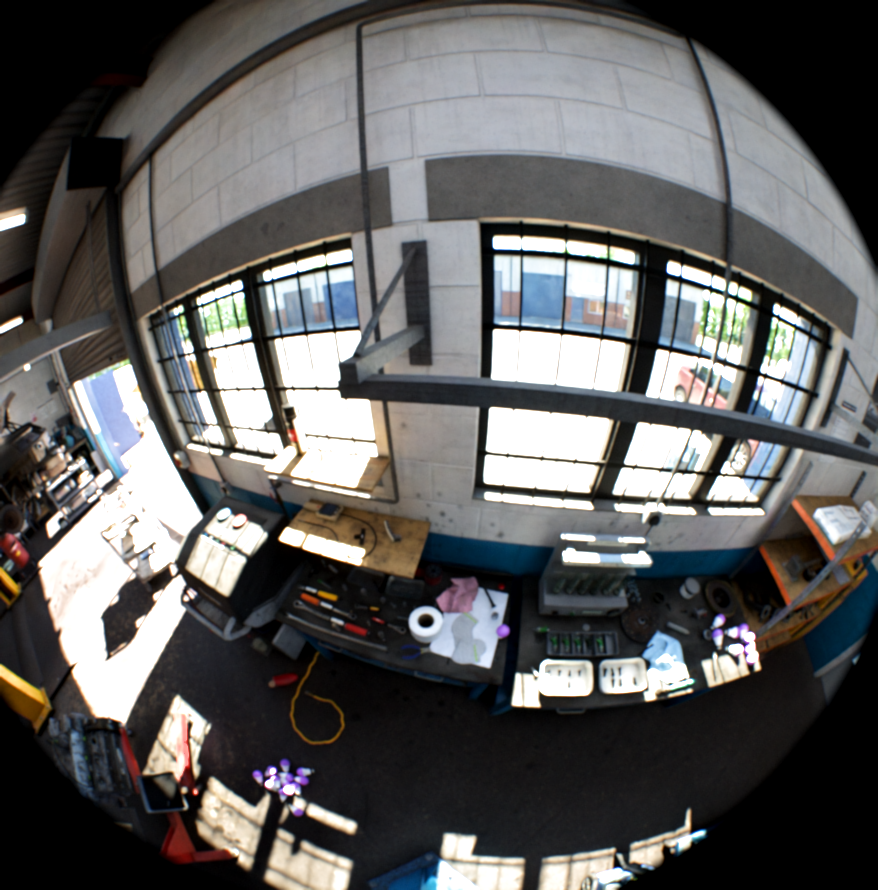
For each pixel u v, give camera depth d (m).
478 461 1.176
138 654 1.260
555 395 0.419
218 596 1.061
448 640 1.110
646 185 0.416
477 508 1.220
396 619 1.223
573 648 0.933
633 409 0.385
